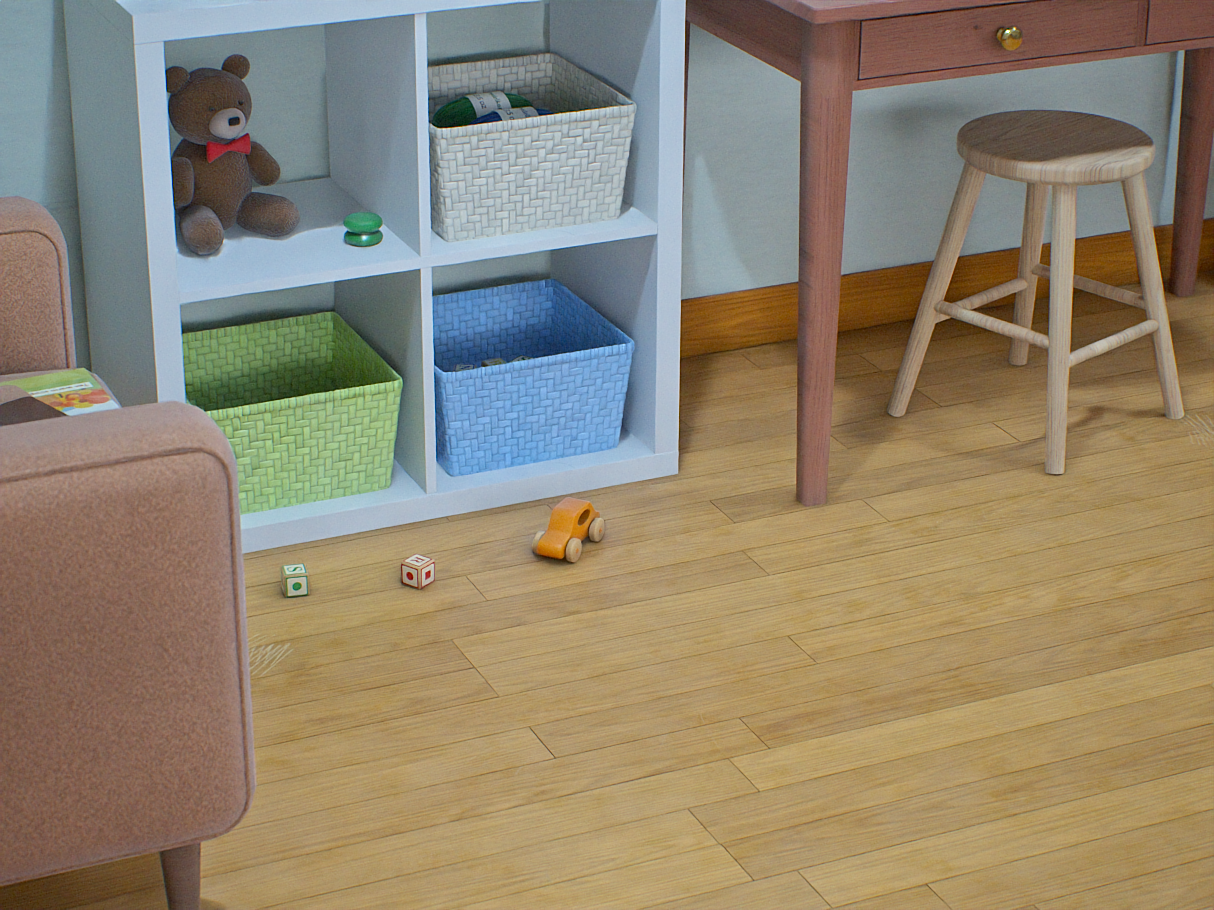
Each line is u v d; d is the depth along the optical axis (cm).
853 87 360.8
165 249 346.9
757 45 374.8
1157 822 305.3
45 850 265.0
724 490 388.2
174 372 353.9
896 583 360.9
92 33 355.1
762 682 335.4
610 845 300.5
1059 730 324.6
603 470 387.6
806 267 369.5
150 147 340.8
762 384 425.1
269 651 342.3
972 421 411.8
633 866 296.6
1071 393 422.3
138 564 257.4
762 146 427.6
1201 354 437.9
